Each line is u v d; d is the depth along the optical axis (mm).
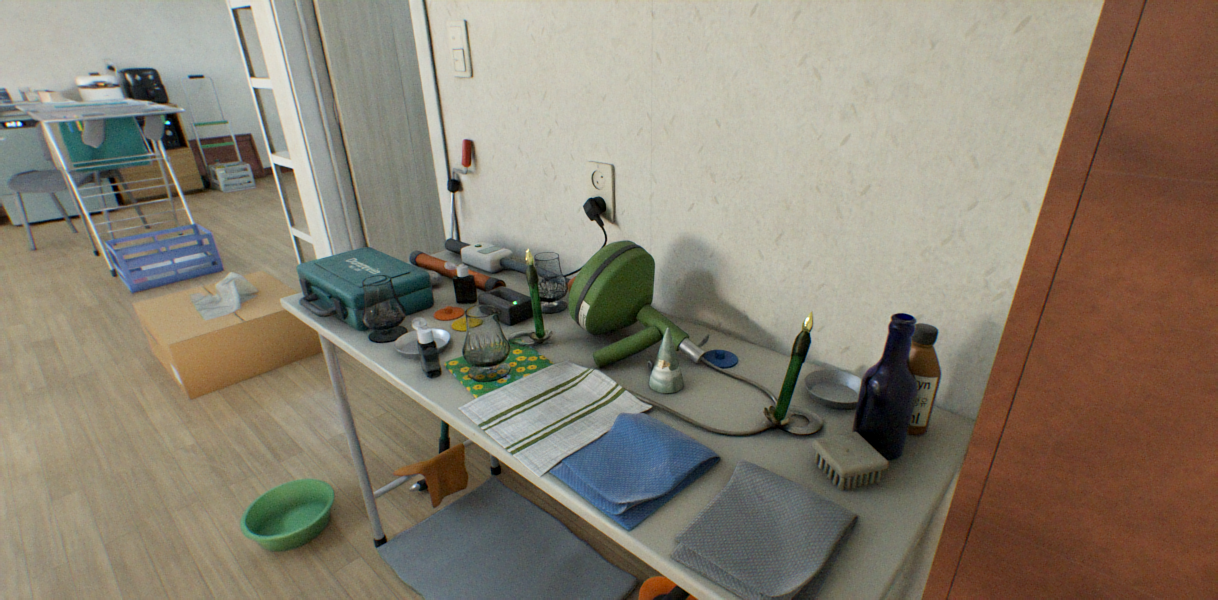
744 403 842
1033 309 179
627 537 620
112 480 1789
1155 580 182
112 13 4963
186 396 2220
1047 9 622
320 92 2072
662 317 966
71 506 1689
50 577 1460
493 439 777
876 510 646
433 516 1606
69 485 1772
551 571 1432
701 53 917
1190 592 176
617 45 1023
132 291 3193
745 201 952
